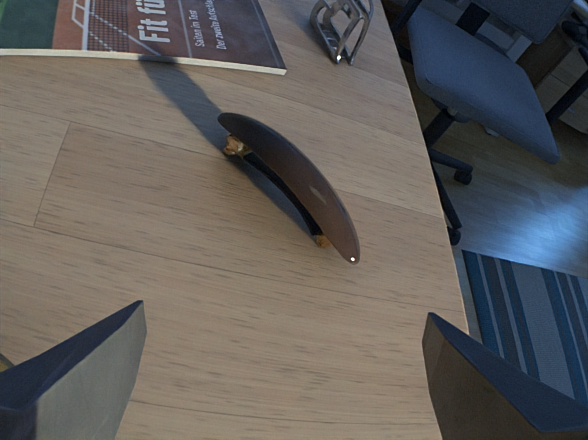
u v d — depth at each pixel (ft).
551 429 0.225
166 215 0.687
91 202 0.645
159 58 0.856
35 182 0.621
